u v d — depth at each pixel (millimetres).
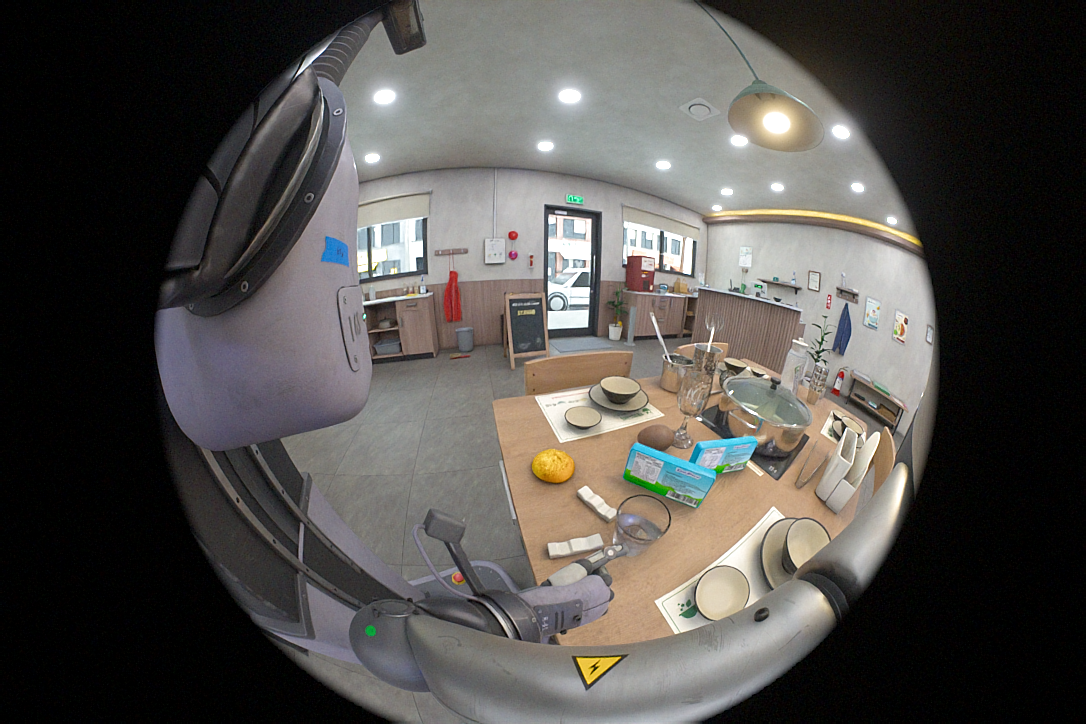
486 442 1520
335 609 84
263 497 89
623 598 180
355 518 791
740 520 246
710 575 169
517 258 3282
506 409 604
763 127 232
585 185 3110
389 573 303
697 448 345
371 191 2224
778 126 188
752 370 786
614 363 853
